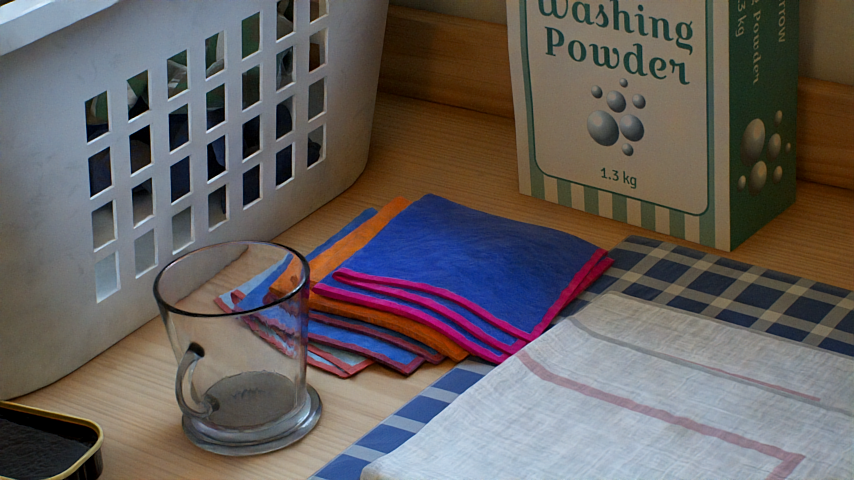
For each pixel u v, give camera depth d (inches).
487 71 53.04
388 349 41.41
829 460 36.17
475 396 38.94
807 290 42.60
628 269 44.29
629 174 46.00
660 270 44.07
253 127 49.96
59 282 40.52
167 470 38.28
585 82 45.65
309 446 38.66
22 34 35.67
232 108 43.80
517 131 47.92
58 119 38.54
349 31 47.00
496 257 43.21
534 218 47.43
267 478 37.71
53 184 39.16
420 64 54.50
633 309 42.38
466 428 38.24
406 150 51.95
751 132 44.23
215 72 45.70
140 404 40.74
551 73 46.27
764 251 44.79
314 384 40.90
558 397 39.08
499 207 48.18
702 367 39.69
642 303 42.60
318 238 47.41
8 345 40.29
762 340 40.66
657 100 44.40
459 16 53.81
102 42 38.87
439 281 42.21
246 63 43.63
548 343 40.73
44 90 37.84
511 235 44.22
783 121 45.39
